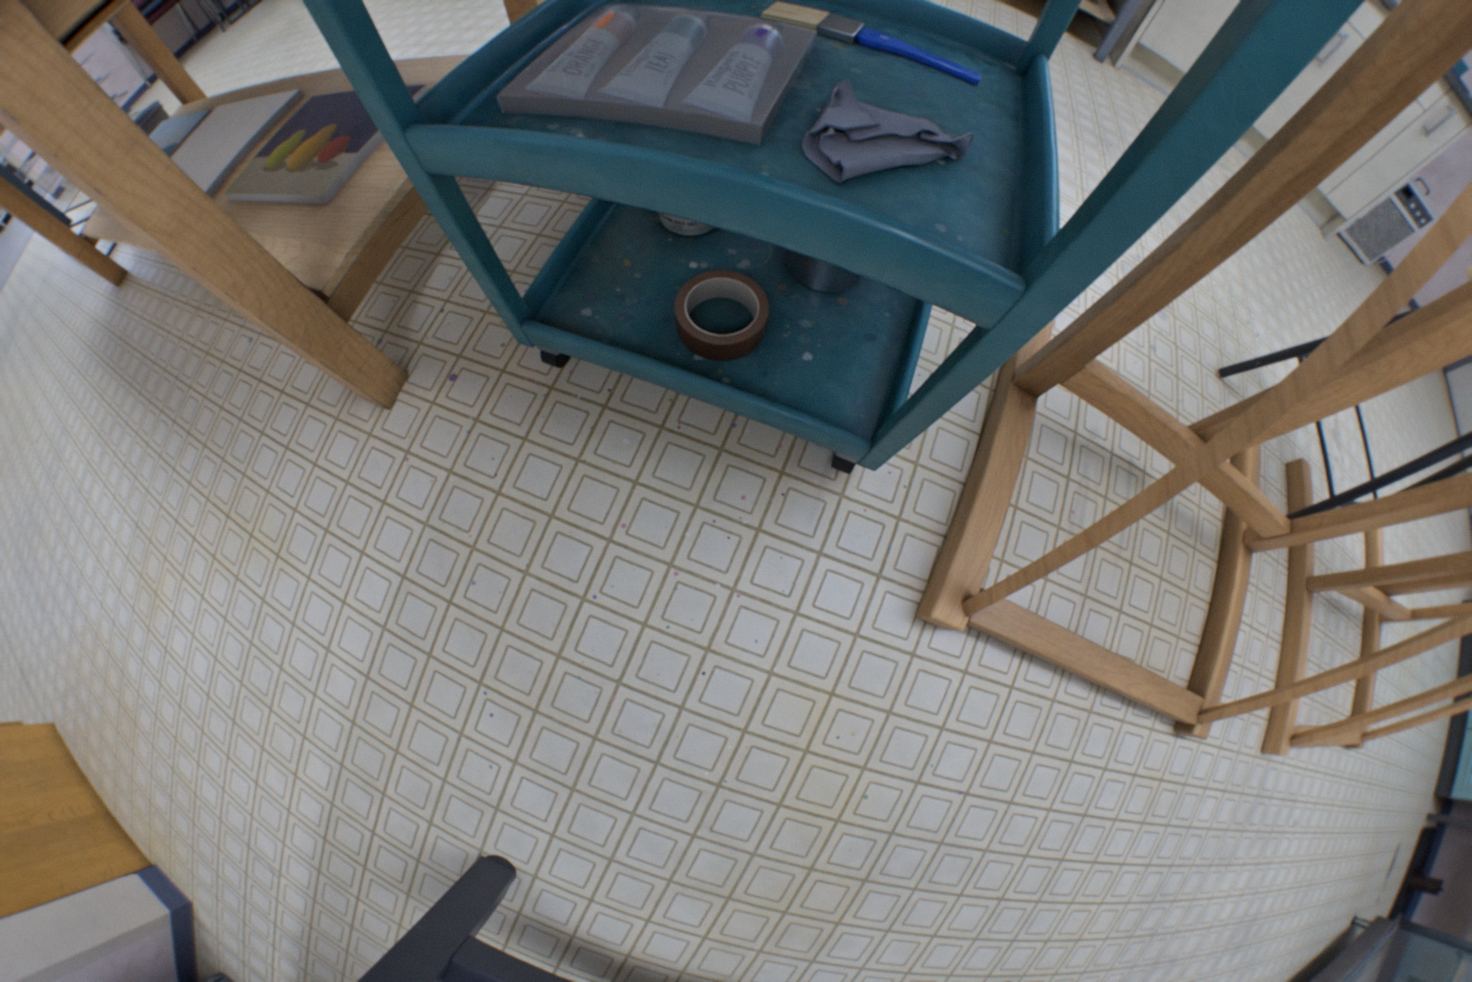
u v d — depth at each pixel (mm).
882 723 570
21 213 340
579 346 541
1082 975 449
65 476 641
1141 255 731
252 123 536
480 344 674
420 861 521
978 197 280
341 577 605
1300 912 388
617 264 600
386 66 203
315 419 654
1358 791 450
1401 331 156
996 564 609
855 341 577
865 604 600
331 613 594
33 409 692
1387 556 588
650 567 610
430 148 267
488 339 675
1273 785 500
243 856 495
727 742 567
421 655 585
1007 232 274
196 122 574
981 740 561
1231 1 429
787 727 570
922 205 277
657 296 589
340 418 653
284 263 469
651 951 499
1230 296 726
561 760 561
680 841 539
